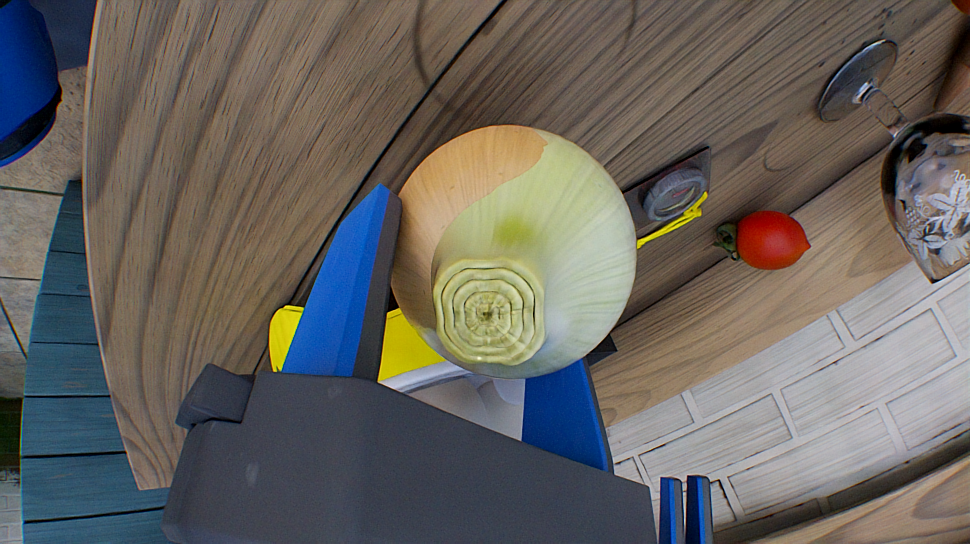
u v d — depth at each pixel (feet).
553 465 0.240
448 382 0.694
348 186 0.538
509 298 0.232
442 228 0.283
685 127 0.679
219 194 0.449
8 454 3.818
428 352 0.638
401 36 0.371
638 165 0.745
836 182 1.168
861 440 1.218
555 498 0.228
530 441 0.440
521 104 0.519
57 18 1.167
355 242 0.277
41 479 1.490
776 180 1.008
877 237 1.073
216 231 0.499
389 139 0.493
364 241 0.261
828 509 1.273
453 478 0.176
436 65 0.419
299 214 0.545
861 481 1.200
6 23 0.474
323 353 0.217
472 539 0.168
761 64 0.569
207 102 0.338
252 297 0.667
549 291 0.253
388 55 0.386
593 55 0.475
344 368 0.198
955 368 0.991
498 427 0.788
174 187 0.405
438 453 0.176
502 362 0.246
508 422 0.781
